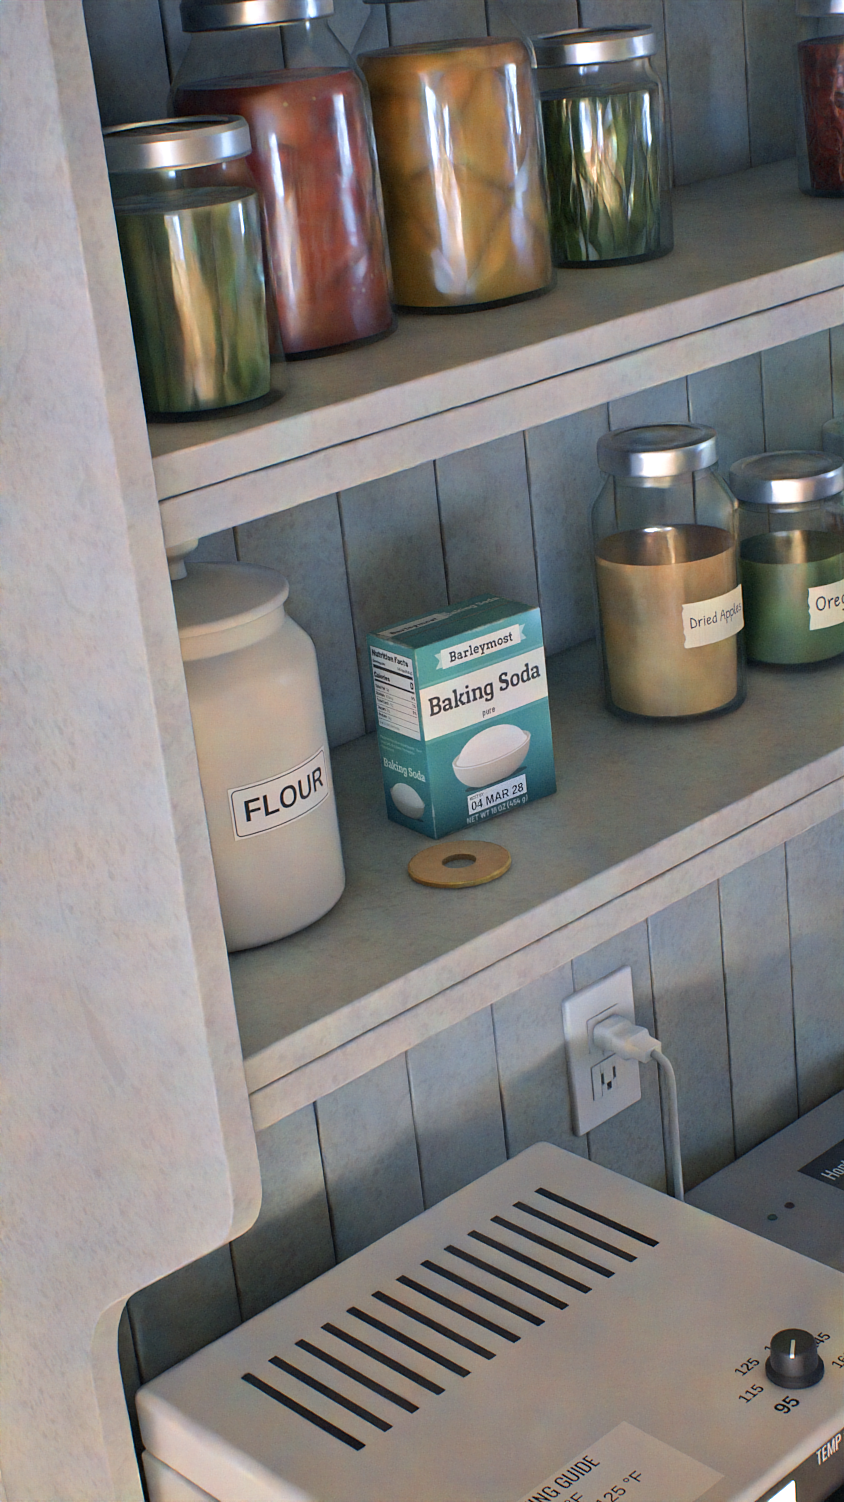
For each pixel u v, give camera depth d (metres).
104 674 0.984
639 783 1.319
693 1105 1.764
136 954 1.044
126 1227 1.141
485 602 1.293
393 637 1.251
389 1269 1.374
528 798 1.305
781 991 1.815
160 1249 1.122
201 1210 1.079
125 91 1.219
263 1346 1.314
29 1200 1.213
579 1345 1.286
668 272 1.237
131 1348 1.406
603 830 1.261
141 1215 1.125
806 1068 1.863
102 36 1.202
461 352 1.091
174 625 0.963
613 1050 1.640
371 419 1.030
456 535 1.459
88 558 0.963
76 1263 1.196
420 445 1.053
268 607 1.127
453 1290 1.347
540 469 1.501
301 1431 1.239
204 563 1.173
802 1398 1.224
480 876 1.211
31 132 0.891
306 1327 1.327
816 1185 1.696
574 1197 1.427
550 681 1.495
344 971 1.131
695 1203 1.688
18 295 0.936
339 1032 1.096
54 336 0.926
